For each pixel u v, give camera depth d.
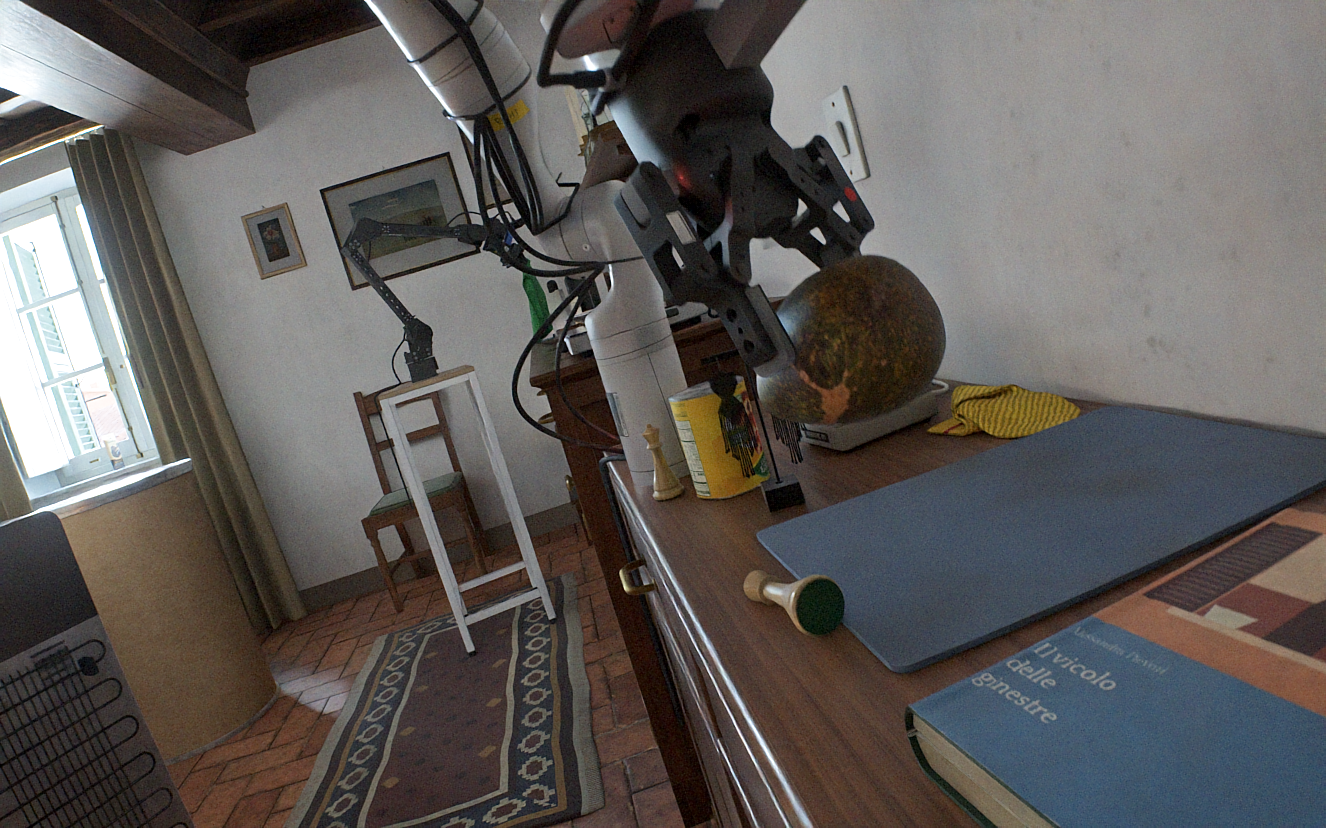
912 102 0.829
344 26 3.377
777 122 1.222
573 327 2.213
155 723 2.362
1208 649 0.262
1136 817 0.204
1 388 3.311
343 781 1.994
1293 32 0.396
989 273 0.791
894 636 0.397
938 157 0.815
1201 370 0.552
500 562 3.559
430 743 2.077
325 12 3.359
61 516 2.255
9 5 1.639
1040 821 0.226
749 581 0.489
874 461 0.708
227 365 3.520
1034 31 0.612
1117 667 0.272
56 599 1.192
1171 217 0.537
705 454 0.728
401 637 2.955
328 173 3.504
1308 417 0.468
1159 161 0.531
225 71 3.147
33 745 1.095
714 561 0.586
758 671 0.413
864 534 0.539
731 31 0.340
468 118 0.723
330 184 3.510
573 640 2.473
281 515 3.621
